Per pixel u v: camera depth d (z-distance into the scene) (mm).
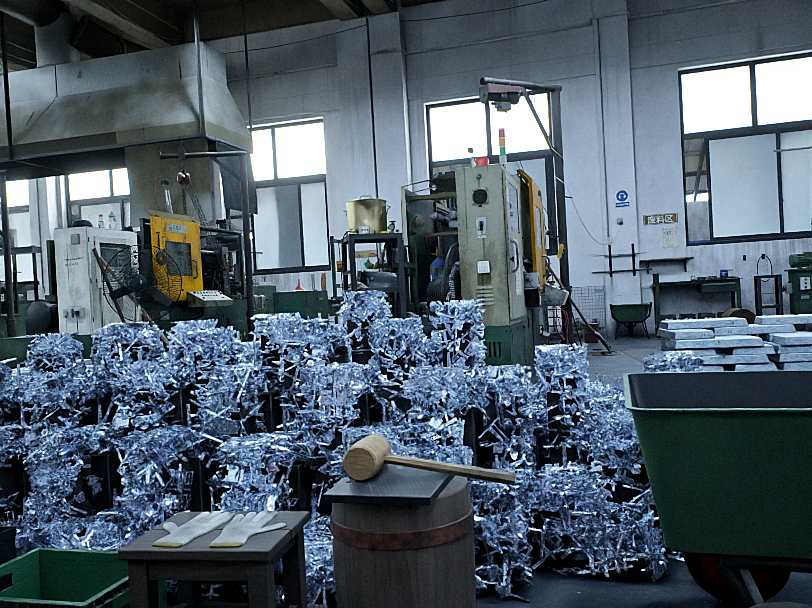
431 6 12022
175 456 2152
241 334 9121
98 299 6570
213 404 2244
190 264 8113
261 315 2646
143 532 2116
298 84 12727
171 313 7714
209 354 2446
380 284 5466
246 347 2809
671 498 1280
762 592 1702
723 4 10774
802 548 1238
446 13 11953
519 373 2167
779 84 10728
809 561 1254
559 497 1975
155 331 2638
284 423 2253
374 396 2272
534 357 7062
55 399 2431
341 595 1406
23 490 2449
